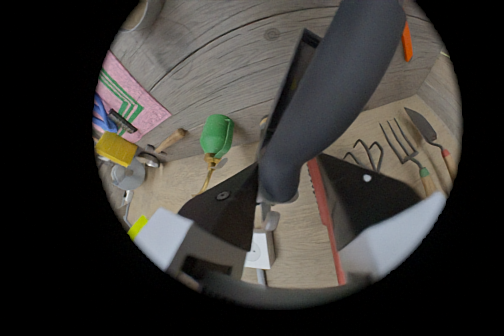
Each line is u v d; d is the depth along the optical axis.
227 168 0.332
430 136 0.144
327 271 0.108
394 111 0.279
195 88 0.177
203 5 0.079
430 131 0.146
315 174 0.184
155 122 0.210
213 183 0.308
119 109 0.135
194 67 0.146
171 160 0.429
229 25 0.111
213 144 0.199
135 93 0.130
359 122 0.303
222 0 0.082
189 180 0.335
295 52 0.072
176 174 0.369
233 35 0.124
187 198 0.288
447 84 0.127
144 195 0.330
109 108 0.115
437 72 0.154
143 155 0.311
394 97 0.278
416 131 0.210
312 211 0.205
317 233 0.171
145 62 0.102
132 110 0.156
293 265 0.134
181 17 0.080
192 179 0.335
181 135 0.249
